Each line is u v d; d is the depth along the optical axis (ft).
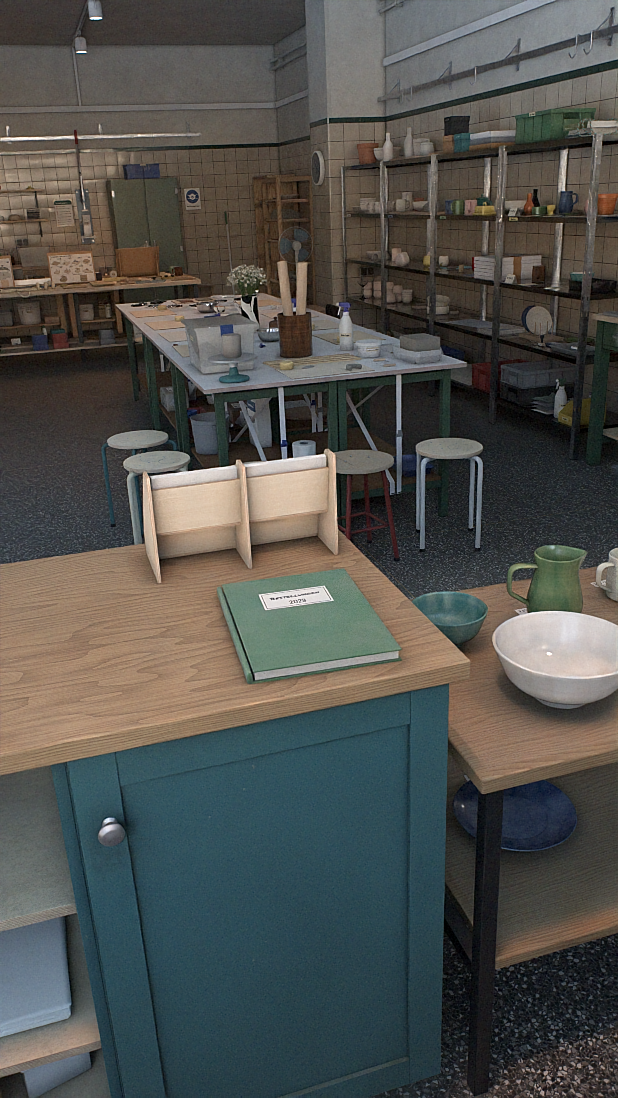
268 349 15.418
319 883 4.327
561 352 17.265
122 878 3.936
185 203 37.285
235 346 12.641
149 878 4.013
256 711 3.766
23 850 4.402
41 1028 4.464
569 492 15.423
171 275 29.523
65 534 14.555
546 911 5.199
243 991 4.430
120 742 3.623
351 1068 4.872
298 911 4.350
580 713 4.795
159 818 3.914
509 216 18.073
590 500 14.989
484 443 18.596
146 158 36.241
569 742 4.551
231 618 4.393
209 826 4.010
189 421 17.096
